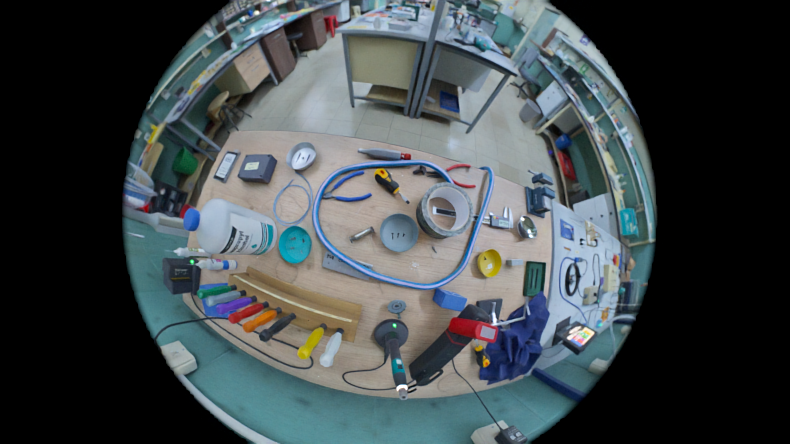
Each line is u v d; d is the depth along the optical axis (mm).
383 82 1090
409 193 351
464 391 242
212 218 149
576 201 1106
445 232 278
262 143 356
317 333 180
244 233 200
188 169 843
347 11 1713
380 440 111
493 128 1503
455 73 1101
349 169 342
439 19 482
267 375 193
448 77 1167
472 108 1552
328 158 357
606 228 614
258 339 240
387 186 330
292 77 1509
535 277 326
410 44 723
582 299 318
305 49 1764
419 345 275
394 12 687
